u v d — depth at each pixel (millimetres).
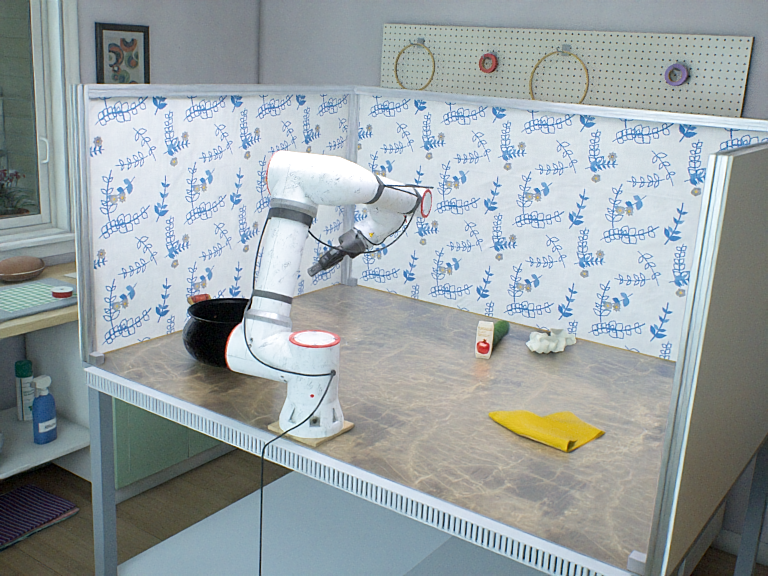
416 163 3011
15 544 3092
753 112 2972
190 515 3345
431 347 2621
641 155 2554
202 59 3936
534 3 3357
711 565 3208
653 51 3104
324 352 1915
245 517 2907
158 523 3277
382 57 3780
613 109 2547
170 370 2322
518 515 1686
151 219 2459
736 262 1458
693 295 1367
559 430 2056
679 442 1425
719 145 2423
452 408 2178
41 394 3128
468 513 1689
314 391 1933
